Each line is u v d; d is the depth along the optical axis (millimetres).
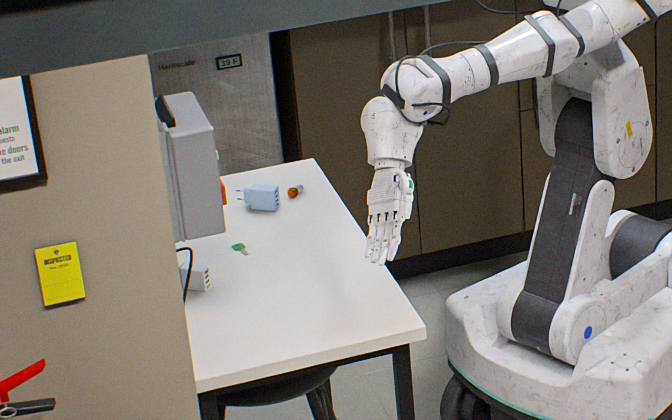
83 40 600
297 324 3125
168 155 2822
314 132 4388
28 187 2504
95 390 2682
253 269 3312
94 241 2577
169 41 612
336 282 3255
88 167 2525
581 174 3683
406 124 3125
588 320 3726
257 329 3116
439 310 4596
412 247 4638
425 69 3119
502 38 3208
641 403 3642
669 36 4658
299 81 4314
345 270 3294
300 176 3660
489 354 3799
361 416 4171
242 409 4218
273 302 3198
